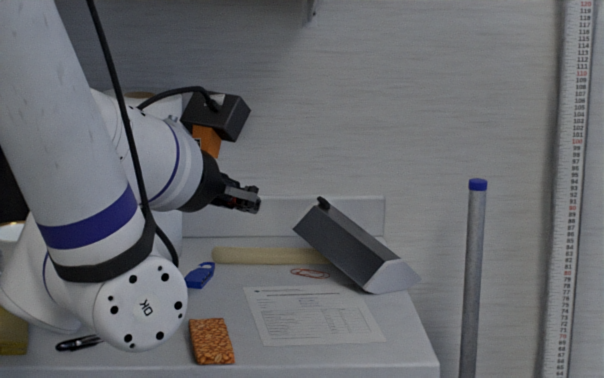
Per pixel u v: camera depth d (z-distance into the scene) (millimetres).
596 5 2220
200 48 2190
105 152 1465
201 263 2105
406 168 2263
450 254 2304
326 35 2200
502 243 2306
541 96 2250
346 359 1813
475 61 2228
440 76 2230
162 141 1672
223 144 2231
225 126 1786
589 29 2202
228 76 2205
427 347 1854
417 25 2207
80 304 1519
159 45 2184
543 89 2248
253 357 1812
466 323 2246
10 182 2064
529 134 2264
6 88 1400
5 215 2085
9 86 1398
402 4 2197
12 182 2064
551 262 2293
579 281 2333
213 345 1806
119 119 1609
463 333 2253
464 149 2262
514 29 2220
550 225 2280
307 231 2149
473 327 2246
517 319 2341
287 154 2242
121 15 2168
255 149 2237
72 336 1862
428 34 2212
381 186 2267
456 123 2251
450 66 2227
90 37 2173
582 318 2350
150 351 1822
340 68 2215
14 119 1416
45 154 1430
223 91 2210
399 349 1846
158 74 2195
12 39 1380
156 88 2150
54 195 1451
